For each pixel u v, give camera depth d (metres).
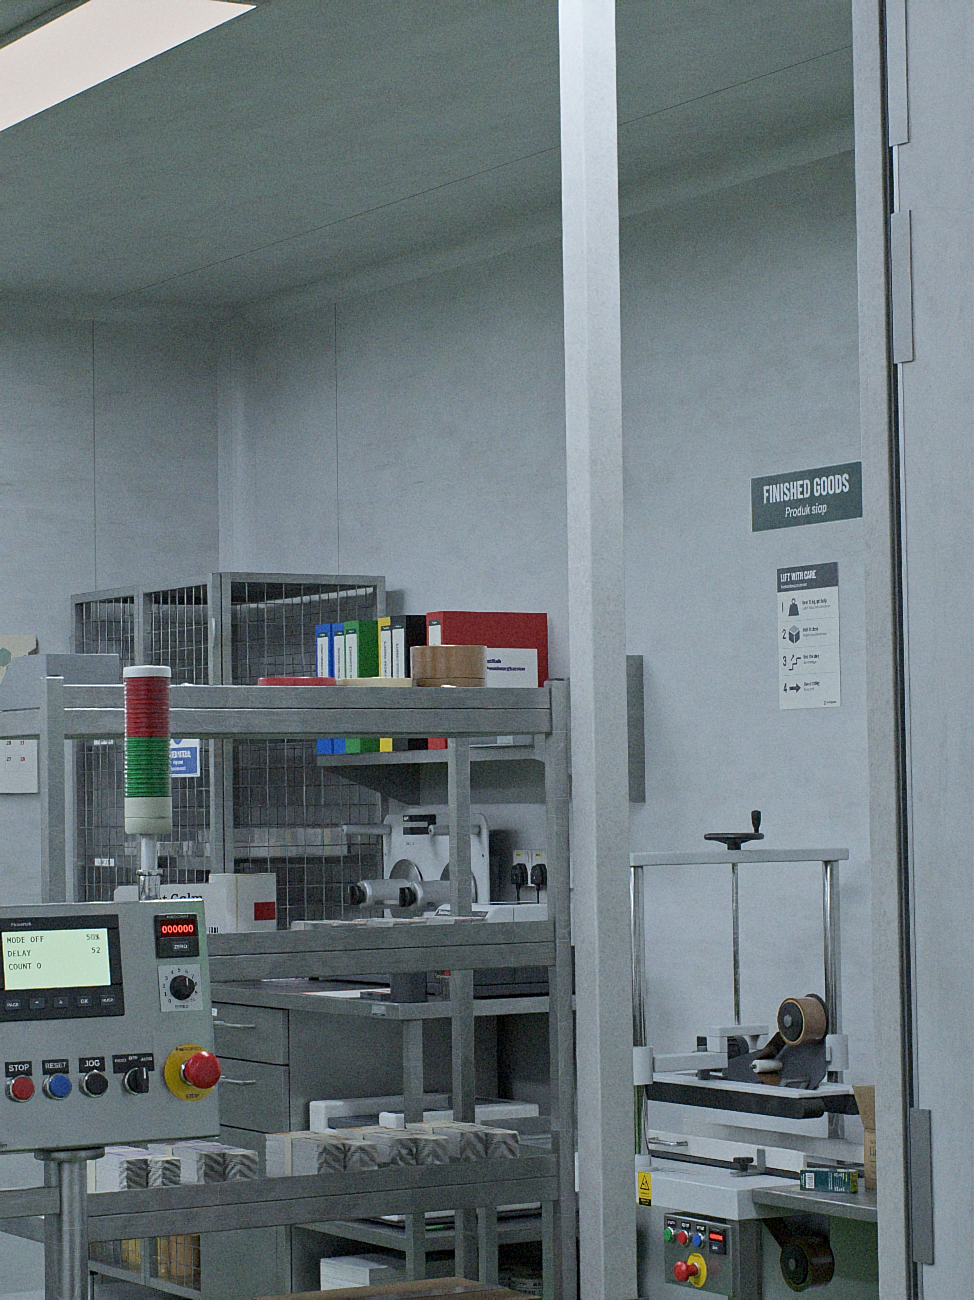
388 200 7.305
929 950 2.305
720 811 6.921
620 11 5.583
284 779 8.678
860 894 6.496
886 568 2.413
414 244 7.888
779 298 6.756
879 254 2.425
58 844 4.153
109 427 8.708
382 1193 4.380
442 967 4.445
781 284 6.751
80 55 5.797
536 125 6.517
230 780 7.833
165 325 8.809
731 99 6.302
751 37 5.790
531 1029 7.576
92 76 5.965
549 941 4.540
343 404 8.412
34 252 7.920
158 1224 4.207
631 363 7.239
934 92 2.314
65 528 8.627
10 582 8.538
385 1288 4.628
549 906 4.554
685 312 7.056
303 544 8.597
